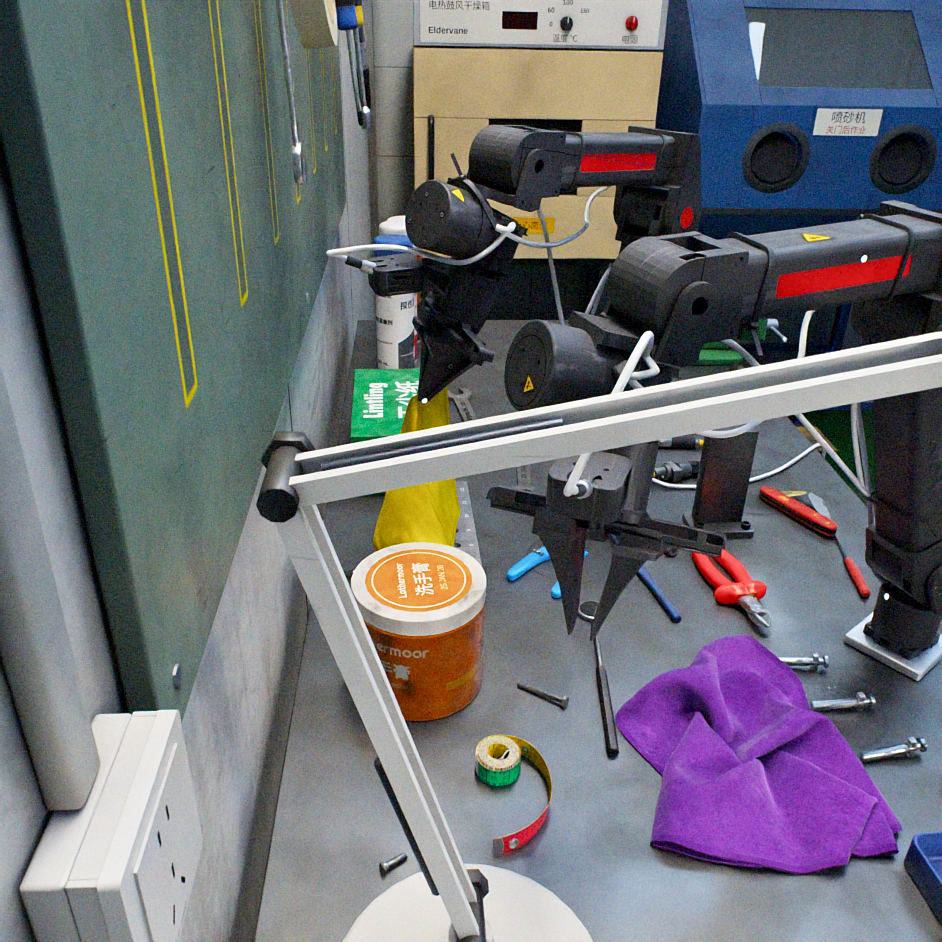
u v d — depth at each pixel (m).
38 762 0.312
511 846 0.686
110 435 0.350
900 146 2.713
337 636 0.417
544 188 0.837
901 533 0.814
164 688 0.420
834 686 0.865
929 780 0.763
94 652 0.379
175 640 0.440
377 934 0.600
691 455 1.297
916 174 2.741
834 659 0.901
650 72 2.557
